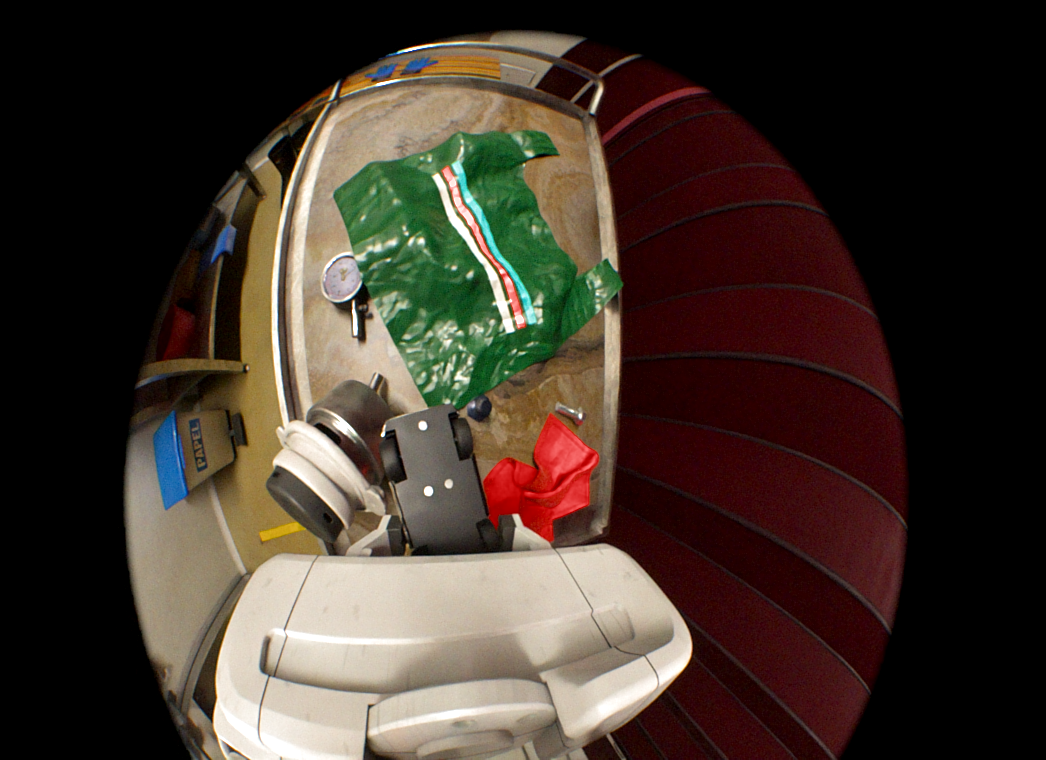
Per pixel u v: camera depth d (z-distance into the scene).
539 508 0.361
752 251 0.266
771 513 0.419
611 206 0.243
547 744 0.061
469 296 0.229
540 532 0.412
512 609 0.078
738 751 0.408
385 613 0.066
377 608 0.067
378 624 0.062
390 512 0.291
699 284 0.497
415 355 0.242
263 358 0.590
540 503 0.373
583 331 0.321
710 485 0.615
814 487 0.295
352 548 0.096
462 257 0.199
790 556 0.355
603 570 0.102
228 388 0.517
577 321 0.310
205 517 0.501
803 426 0.304
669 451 0.775
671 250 0.505
